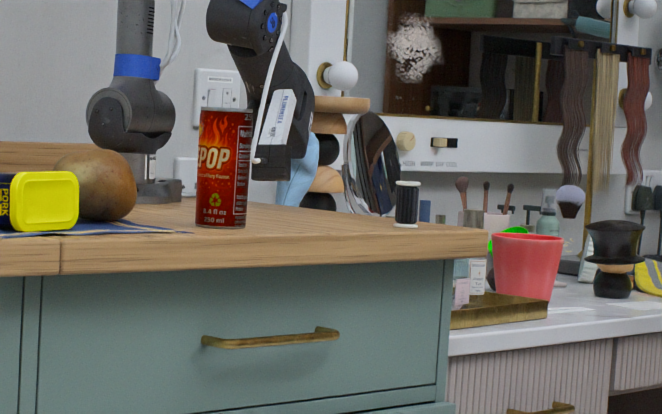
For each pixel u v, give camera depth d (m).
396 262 1.783
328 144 2.194
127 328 1.533
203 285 1.594
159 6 2.316
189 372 1.589
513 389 2.063
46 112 2.196
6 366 1.442
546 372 2.111
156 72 1.983
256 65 1.931
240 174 1.638
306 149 2.059
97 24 2.244
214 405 1.615
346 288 1.732
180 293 1.574
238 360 1.632
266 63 1.932
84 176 1.578
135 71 1.961
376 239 1.698
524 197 2.920
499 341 2.017
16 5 2.151
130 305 1.533
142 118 1.948
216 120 1.631
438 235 1.766
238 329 1.629
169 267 1.509
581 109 2.809
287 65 1.961
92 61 2.243
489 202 2.852
